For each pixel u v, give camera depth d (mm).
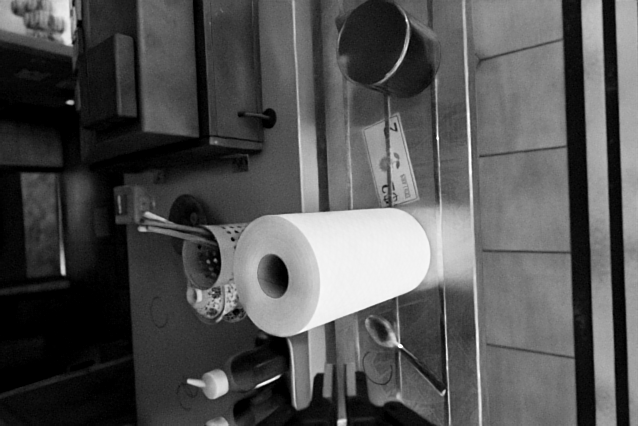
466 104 537
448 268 561
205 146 608
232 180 732
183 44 591
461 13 535
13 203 3220
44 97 2480
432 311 577
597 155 1156
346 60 534
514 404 1324
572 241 1205
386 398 629
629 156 1113
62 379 2187
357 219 493
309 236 408
